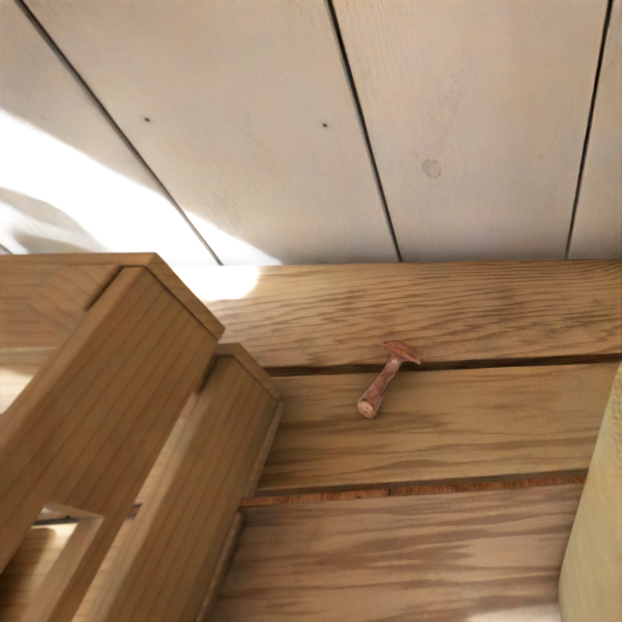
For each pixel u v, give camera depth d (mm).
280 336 343
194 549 207
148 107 289
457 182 357
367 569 239
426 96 298
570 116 318
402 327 355
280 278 386
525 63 286
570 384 326
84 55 262
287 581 234
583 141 336
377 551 245
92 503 155
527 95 303
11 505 130
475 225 396
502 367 352
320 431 292
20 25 248
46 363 147
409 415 303
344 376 321
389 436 292
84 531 157
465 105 305
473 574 240
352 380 319
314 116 303
